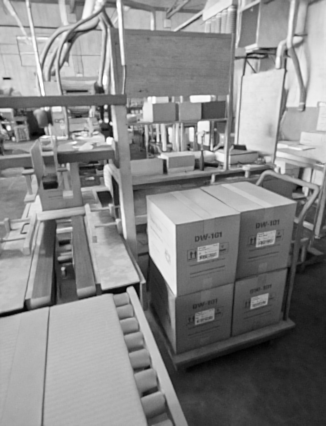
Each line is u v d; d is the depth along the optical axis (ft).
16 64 40.787
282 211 4.116
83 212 6.687
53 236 5.405
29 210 7.021
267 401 4.327
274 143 7.701
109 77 18.413
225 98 24.203
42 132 44.972
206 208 4.028
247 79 8.505
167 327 4.652
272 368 4.856
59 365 1.396
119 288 4.691
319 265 7.799
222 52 6.249
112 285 3.904
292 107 18.154
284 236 4.309
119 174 4.880
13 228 5.854
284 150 10.445
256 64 20.752
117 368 1.371
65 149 7.768
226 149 7.125
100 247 4.957
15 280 4.086
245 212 3.905
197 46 6.030
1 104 3.870
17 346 1.511
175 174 7.069
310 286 6.941
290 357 5.052
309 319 5.907
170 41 5.820
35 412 1.181
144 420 1.144
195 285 3.997
